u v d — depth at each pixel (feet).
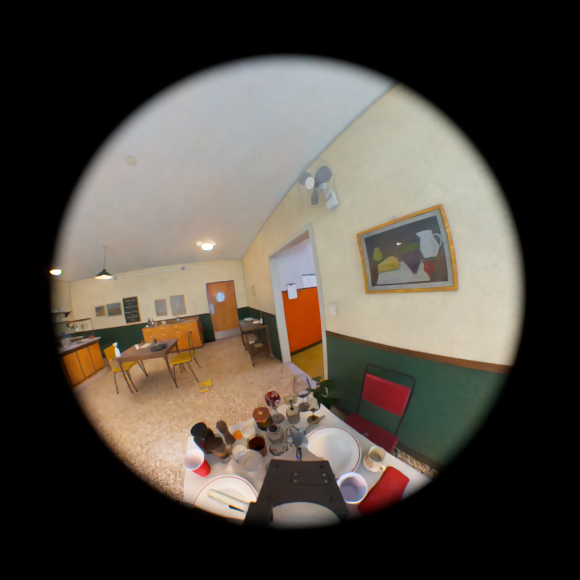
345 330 3.344
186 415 3.285
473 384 0.694
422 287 1.609
